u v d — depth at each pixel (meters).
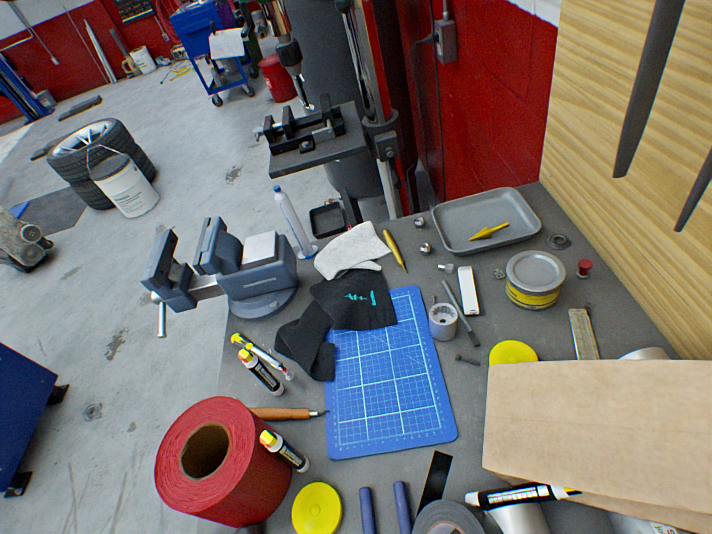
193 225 2.681
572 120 0.581
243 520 0.447
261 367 0.533
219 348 1.857
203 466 0.470
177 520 1.359
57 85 6.639
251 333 0.689
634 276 0.526
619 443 0.316
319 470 0.499
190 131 3.942
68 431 1.757
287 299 0.707
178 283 0.683
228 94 4.423
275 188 0.667
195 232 2.613
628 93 0.445
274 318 0.699
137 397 1.787
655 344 0.491
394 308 0.639
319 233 2.242
